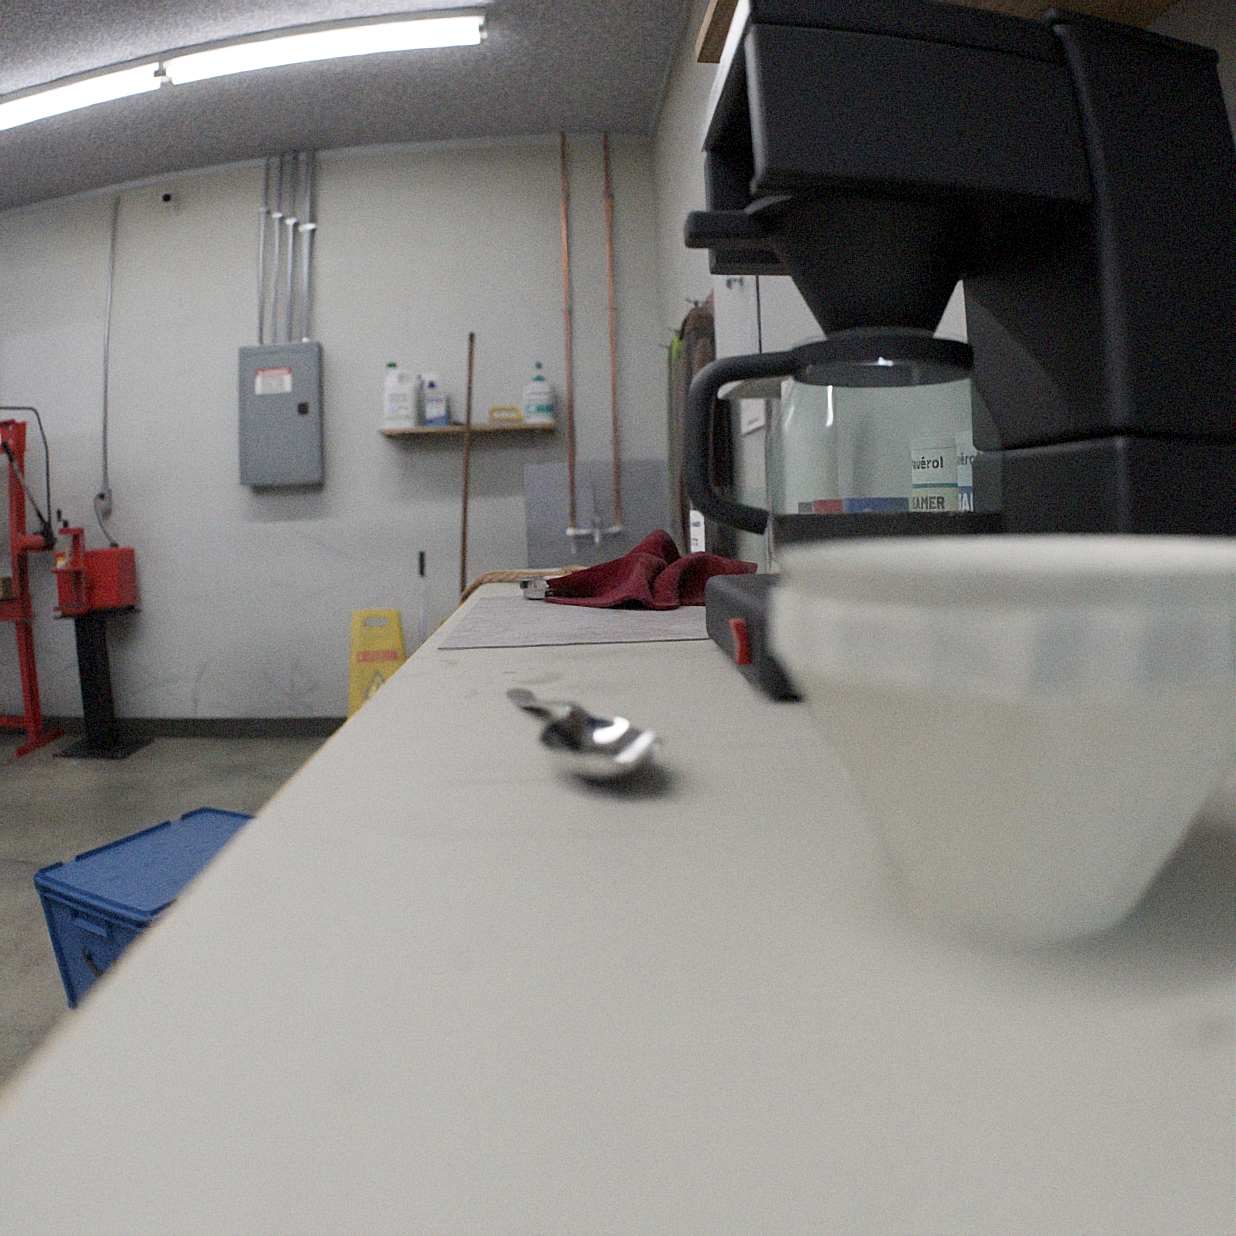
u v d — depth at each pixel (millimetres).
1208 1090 103
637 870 227
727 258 559
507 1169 110
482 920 198
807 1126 118
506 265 4212
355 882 219
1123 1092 110
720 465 2626
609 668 535
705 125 555
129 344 4109
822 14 387
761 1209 99
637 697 448
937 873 172
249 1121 116
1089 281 420
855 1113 120
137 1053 130
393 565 4292
